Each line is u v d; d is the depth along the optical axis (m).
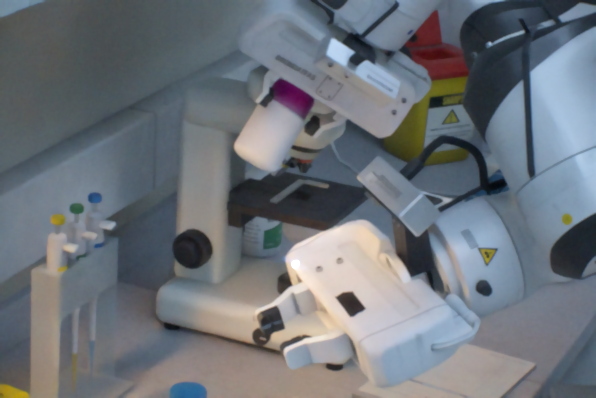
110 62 2.261
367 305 1.302
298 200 2.149
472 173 2.843
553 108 1.262
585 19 1.276
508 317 2.315
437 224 1.334
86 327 2.208
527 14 1.705
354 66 1.748
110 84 2.273
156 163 2.334
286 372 2.123
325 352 1.293
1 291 2.119
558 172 1.253
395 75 1.836
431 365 1.265
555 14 1.704
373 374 1.255
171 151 2.369
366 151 2.915
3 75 2.028
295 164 2.180
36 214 2.065
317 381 2.105
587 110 1.265
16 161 2.092
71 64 2.169
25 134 2.100
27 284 2.174
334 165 2.840
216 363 2.134
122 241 2.355
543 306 2.356
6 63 2.029
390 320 1.274
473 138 3.014
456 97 2.832
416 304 1.288
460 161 2.896
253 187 2.183
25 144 2.104
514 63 1.273
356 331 1.273
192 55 2.481
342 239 1.406
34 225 2.066
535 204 1.267
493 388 2.101
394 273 1.332
